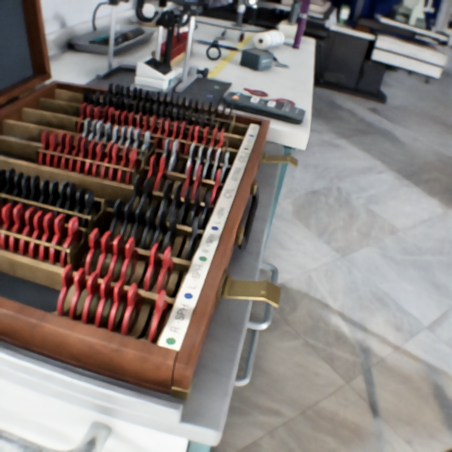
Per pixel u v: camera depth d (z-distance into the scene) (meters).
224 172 0.496
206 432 0.274
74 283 0.310
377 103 3.786
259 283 0.356
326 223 1.950
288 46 1.288
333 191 2.214
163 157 0.448
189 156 0.522
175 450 0.308
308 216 1.974
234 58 1.032
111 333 0.275
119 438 0.316
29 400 0.312
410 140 3.111
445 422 1.143
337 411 1.148
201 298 0.316
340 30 3.545
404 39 3.670
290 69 1.030
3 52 0.565
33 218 0.340
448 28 3.599
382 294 1.600
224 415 0.287
